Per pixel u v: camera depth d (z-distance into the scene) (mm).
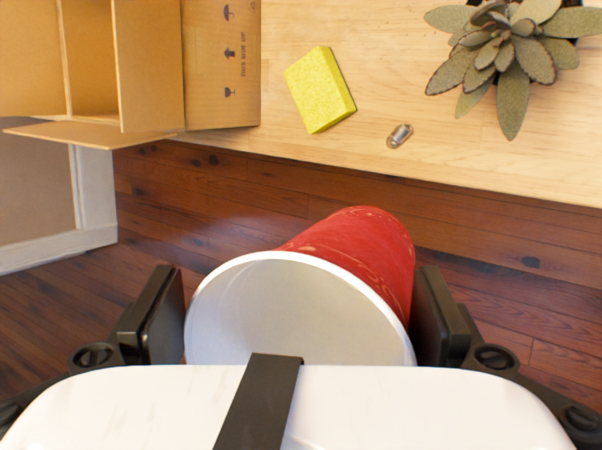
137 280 2256
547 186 450
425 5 481
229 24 561
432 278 152
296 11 569
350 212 227
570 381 1212
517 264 1228
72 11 639
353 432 81
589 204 433
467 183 493
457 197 1283
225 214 1816
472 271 1301
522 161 458
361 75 537
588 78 414
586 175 430
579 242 1134
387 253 190
